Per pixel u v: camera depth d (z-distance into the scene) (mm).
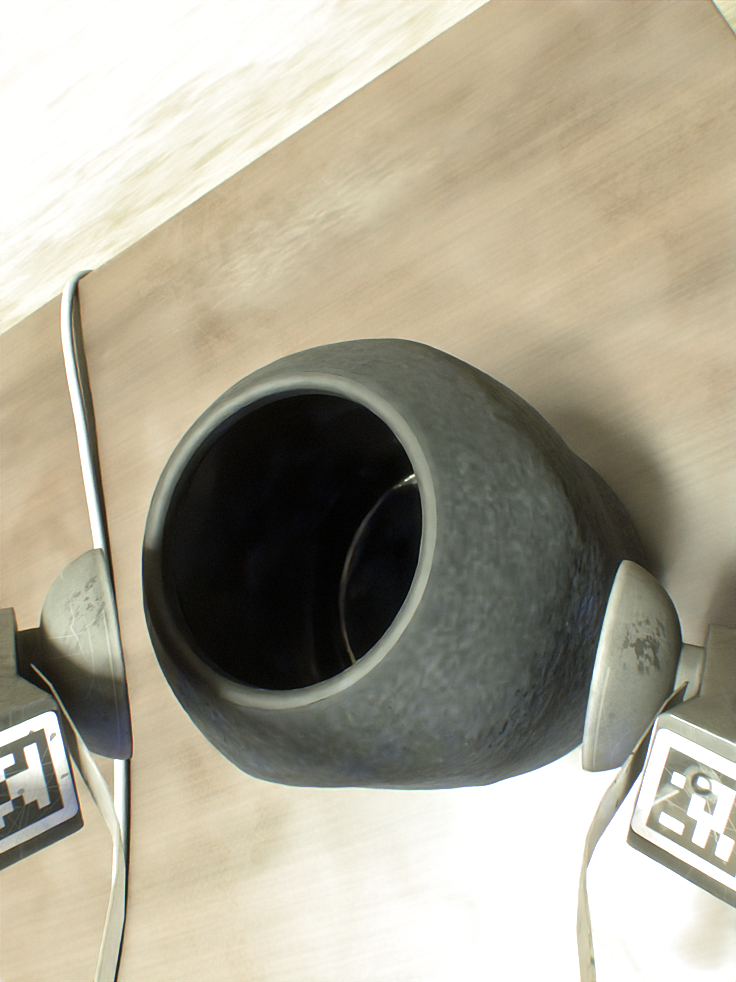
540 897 230
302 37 350
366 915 252
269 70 360
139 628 318
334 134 328
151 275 358
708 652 138
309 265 319
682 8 270
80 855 307
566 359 262
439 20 362
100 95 347
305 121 392
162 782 297
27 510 361
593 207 269
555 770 236
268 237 332
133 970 285
